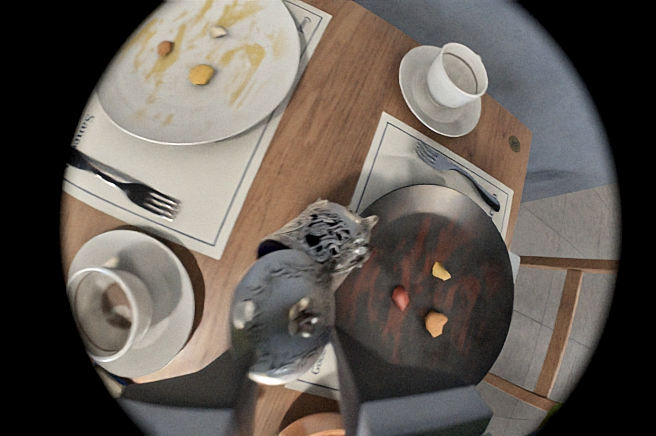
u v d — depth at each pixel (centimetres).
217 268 27.3
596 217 168.3
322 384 29.1
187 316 24.6
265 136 30.1
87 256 22.3
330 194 31.7
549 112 49.9
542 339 138.3
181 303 24.9
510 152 41.5
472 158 38.7
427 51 36.7
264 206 29.3
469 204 32.6
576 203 160.0
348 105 33.6
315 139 31.8
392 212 30.3
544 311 140.4
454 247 33.9
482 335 32.8
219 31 27.5
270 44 29.8
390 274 31.1
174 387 6.7
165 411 5.6
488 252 33.9
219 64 28.4
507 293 33.4
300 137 31.3
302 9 33.1
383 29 36.6
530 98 49.5
